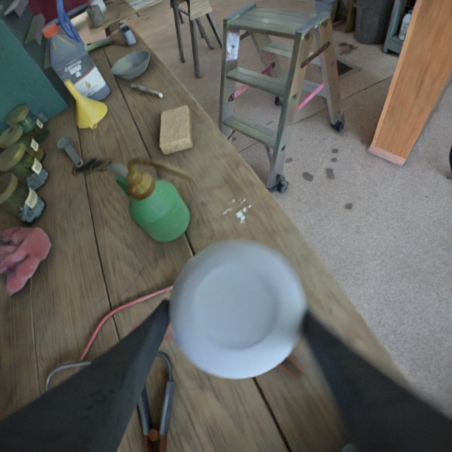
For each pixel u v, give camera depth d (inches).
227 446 10.28
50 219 20.61
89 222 19.23
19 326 16.09
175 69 97.20
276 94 42.86
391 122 47.17
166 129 20.69
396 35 68.75
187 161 19.82
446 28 30.10
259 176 60.49
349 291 43.05
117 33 40.50
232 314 3.68
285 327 3.56
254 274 3.86
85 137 25.50
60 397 2.11
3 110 27.00
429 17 30.61
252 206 16.37
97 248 17.88
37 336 15.37
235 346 3.51
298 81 40.23
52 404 2.02
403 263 42.75
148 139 22.47
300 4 104.02
